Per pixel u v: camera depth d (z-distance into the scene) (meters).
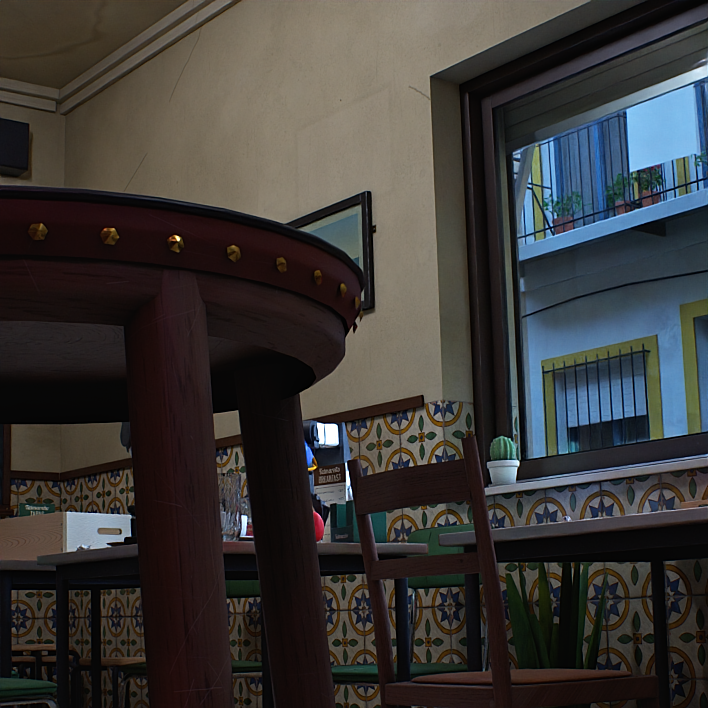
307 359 0.672
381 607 2.647
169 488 0.553
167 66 5.654
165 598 0.543
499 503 3.915
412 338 4.279
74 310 0.566
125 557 3.143
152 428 0.561
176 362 0.568
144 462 0.560
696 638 3.330
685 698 3.337
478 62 4.219
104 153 6.030
